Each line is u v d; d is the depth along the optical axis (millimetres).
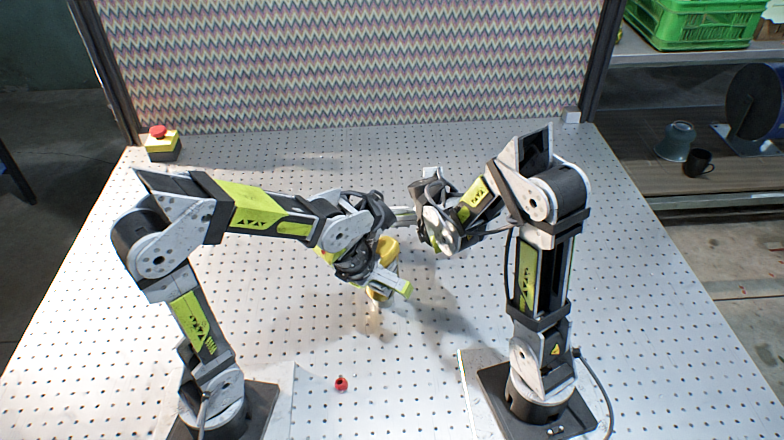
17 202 2415
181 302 581
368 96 1405
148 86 1343
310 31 1275
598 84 1383
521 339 729
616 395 845
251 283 1038
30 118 2984
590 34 1328
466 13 1271
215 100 1382
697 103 2988
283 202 667
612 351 907
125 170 1330
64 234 2246
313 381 873
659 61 1568
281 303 999
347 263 764
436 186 839
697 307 975
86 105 3085
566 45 1344
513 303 712
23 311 1934
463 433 802
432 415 825
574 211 622
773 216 2259
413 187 862
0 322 1897
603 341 923
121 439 803
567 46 1346
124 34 1249
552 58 1366
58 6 2902
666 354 900
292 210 655
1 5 2878
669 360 891
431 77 1380
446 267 1062
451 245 805
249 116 1421
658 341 920
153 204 568
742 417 812
